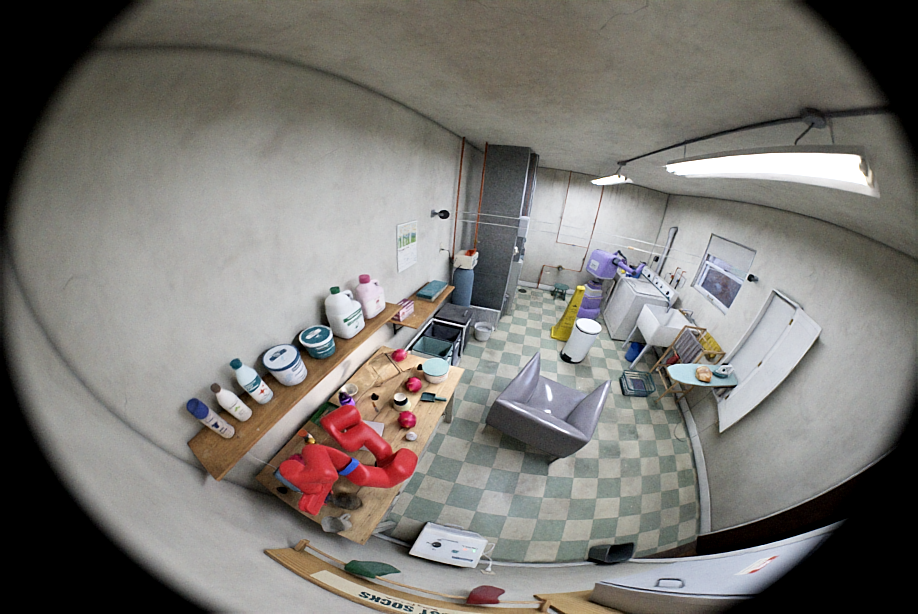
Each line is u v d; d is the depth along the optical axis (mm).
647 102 523
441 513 875
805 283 495
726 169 487
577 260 4118
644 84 400
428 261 2033
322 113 597
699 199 2136
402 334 1853
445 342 2093
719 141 522
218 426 309
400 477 465
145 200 162
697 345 1529
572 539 549
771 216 880
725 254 1657
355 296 1081
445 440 1551
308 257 819
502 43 370
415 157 1348
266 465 501
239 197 460
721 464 585
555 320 3499
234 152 374
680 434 1308
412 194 1470
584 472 1185
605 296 3688
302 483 277
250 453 463
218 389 363
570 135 1355
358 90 678
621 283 3180
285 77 355
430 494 1036
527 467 1301
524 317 3538
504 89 748
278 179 573
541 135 1513
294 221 704
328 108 607
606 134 1122
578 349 2472
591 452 1377
